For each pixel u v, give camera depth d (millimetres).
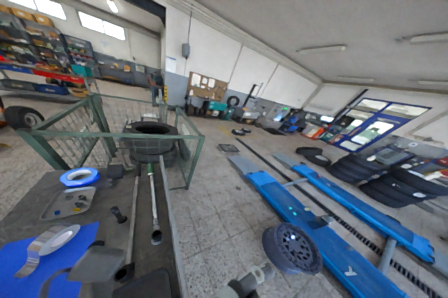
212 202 1475
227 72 4290
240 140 3603
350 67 3990
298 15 2377
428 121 4041
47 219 394
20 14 4382
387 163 4534
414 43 2270
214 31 3342
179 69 3713
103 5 4567
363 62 3451
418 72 3184
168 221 495
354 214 1921
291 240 1123
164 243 429
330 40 2876
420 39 2066
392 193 2277
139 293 320
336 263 1098
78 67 2558
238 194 1694
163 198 579
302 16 2374
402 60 2872
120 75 6875
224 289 110
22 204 427
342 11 2022
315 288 994
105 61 6257
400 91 4428
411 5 1642
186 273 888
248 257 1069
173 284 351
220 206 1454
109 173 570
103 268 81
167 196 509
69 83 4043
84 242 381
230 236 1185
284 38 3350
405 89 4356
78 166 887
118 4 4124
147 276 347
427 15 1712
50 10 4782
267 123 5532
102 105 3355
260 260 1071
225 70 4215
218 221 1287
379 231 1730
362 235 1596
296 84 5874
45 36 5098
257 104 5943
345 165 2805
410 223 2077
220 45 3629
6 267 307
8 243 342
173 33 3089
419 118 4199
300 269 913
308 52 3596
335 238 1324
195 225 1195
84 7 4920
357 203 2016
